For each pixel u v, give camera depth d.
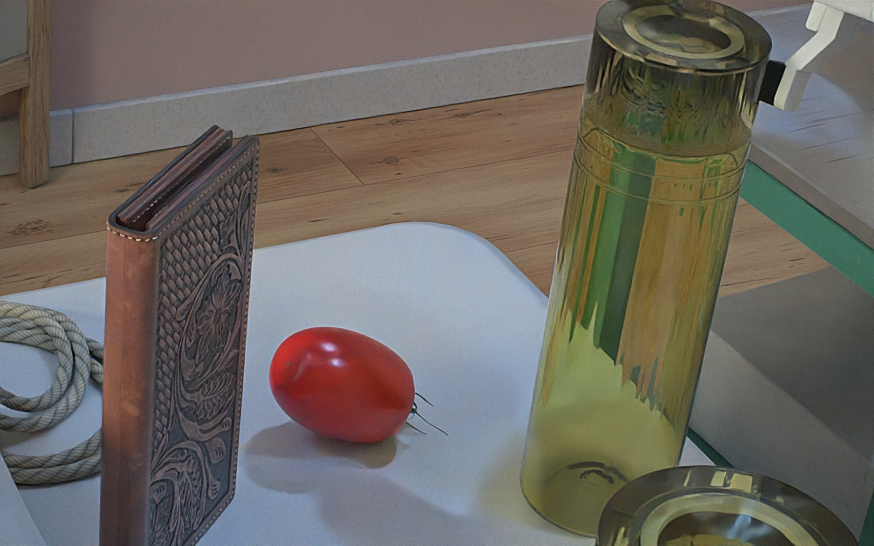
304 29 2.469
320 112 2.534
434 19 2.560
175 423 0.820
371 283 1.085
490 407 0.999
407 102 2.595
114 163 2.407
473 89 2.639
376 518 0.914
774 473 1.607
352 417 0.924
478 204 2.421
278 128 2.514
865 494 1.519
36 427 0.933
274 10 2.432
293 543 0.892
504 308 1.081
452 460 0.958
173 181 0.777
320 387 0.913
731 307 1.675
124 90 2.386
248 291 0.853
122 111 2.387
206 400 0.845
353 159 2.482
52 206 2.306
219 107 2.453
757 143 1.437
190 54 2.405
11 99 2.316
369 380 0.924
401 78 2.570
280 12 2.438
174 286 0.776
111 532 0.821
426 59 2.579
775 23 1.622
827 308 1.691
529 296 1.098
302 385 0.914
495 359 1.036
